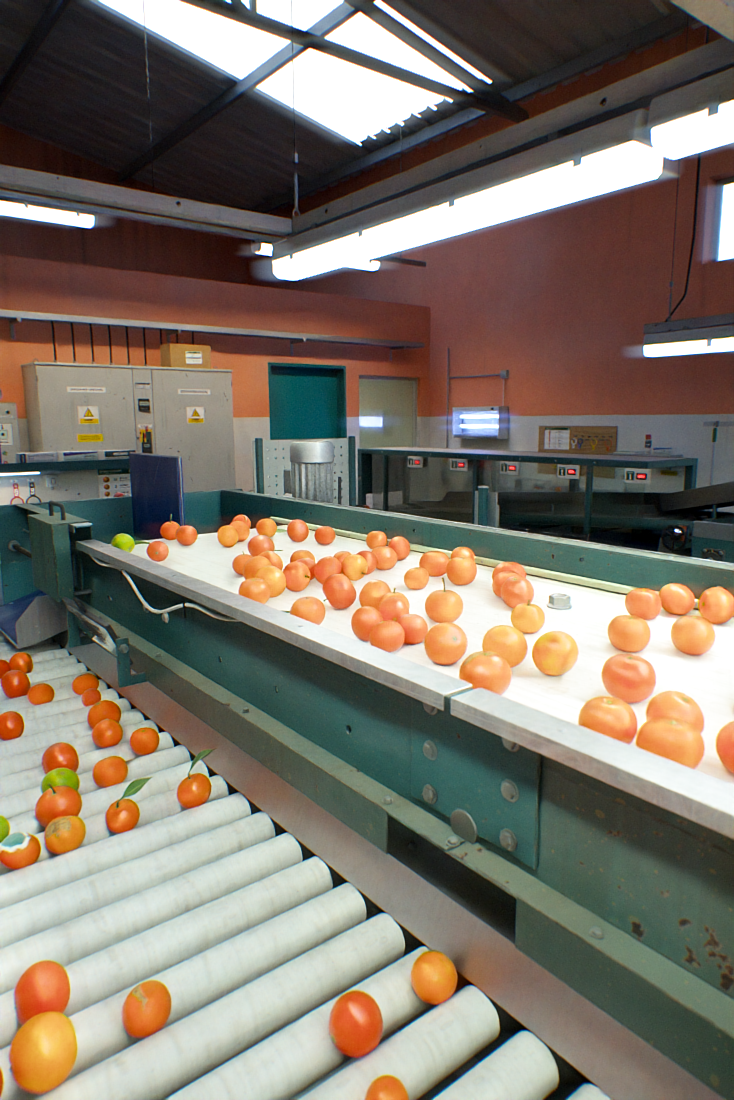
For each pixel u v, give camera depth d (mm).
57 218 4943
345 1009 714
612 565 1388
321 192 9829
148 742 1349
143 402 6111
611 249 6554
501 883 735
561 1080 718
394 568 1617
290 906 967
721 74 1158
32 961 846
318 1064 721
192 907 963
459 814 813
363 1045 702
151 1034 739
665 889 625
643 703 846
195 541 1992
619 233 6475
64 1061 673
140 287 6374
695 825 596
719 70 1190
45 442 5690
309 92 7553
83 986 808
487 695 759
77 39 7189
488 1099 664
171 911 946
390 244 1836
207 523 2634
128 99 8173
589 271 6755
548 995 727
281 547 1891
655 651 1033
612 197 6489
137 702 1563
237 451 7163
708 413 6030
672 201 6067
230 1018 756
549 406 7282
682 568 1277
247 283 11616
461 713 745
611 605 1288
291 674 1086
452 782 820
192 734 1362
